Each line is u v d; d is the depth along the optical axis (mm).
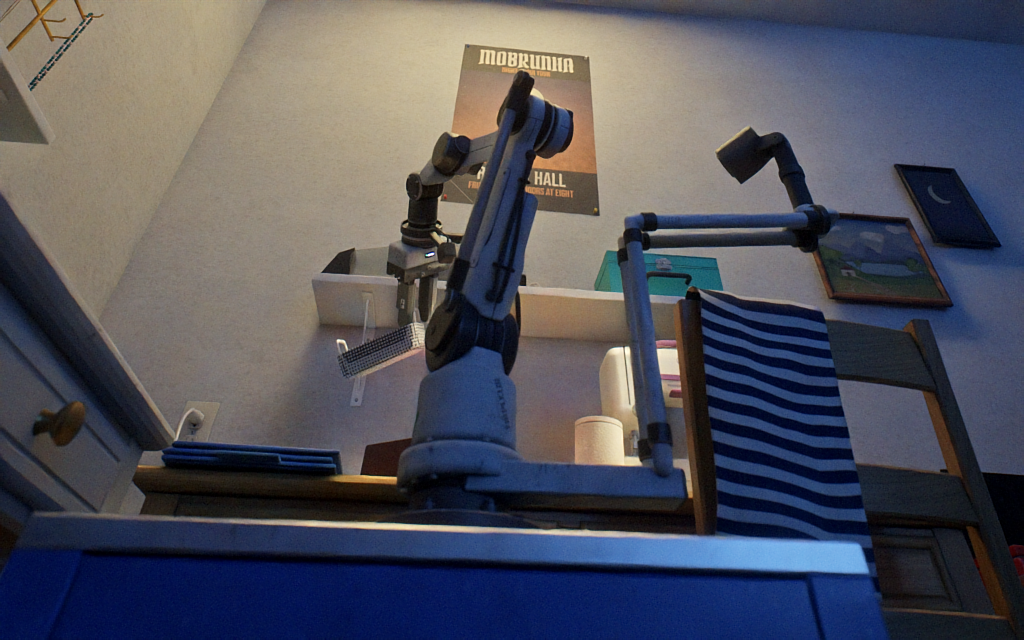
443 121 2016
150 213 1648
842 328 865
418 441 596
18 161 1152
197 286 1536
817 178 2004
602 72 2269
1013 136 2247
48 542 357
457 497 549
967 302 1729
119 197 1495
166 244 1608
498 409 610
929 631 670
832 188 1980
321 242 1658
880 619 361
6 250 457
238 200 1725
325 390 1394
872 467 763
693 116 2152
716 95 2242
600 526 843
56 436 509
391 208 1757
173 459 820
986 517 753
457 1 2490
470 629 345
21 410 498
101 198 1422
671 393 1157
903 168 2036
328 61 2163
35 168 1198
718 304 849
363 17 2356
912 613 678
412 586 356
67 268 1323
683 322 847
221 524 369
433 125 1999
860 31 2627
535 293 1401
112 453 641
